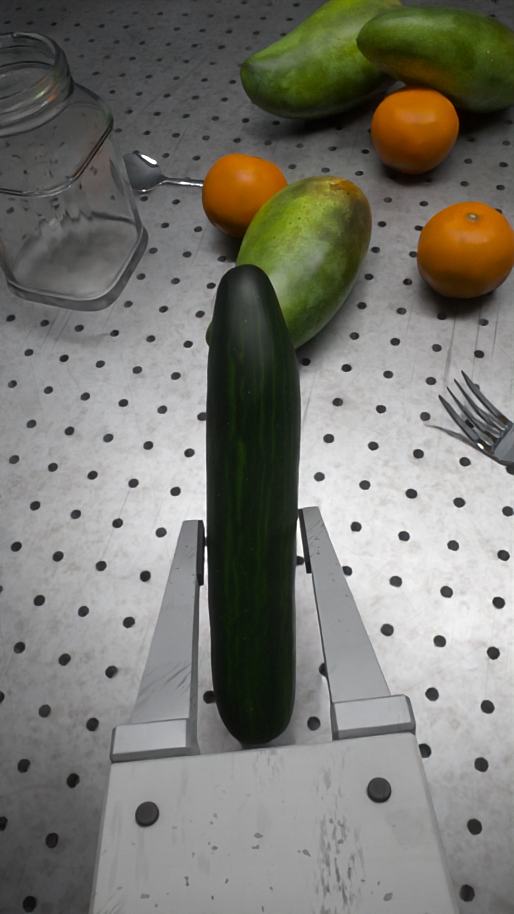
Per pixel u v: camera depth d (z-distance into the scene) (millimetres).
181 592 261
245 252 422
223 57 611
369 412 409
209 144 549
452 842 295
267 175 448
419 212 490
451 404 407
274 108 520
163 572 369
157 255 490
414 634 341
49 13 679
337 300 416
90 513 391
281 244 408
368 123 546
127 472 402
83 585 369
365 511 377
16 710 339
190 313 460
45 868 303
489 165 509
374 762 188
